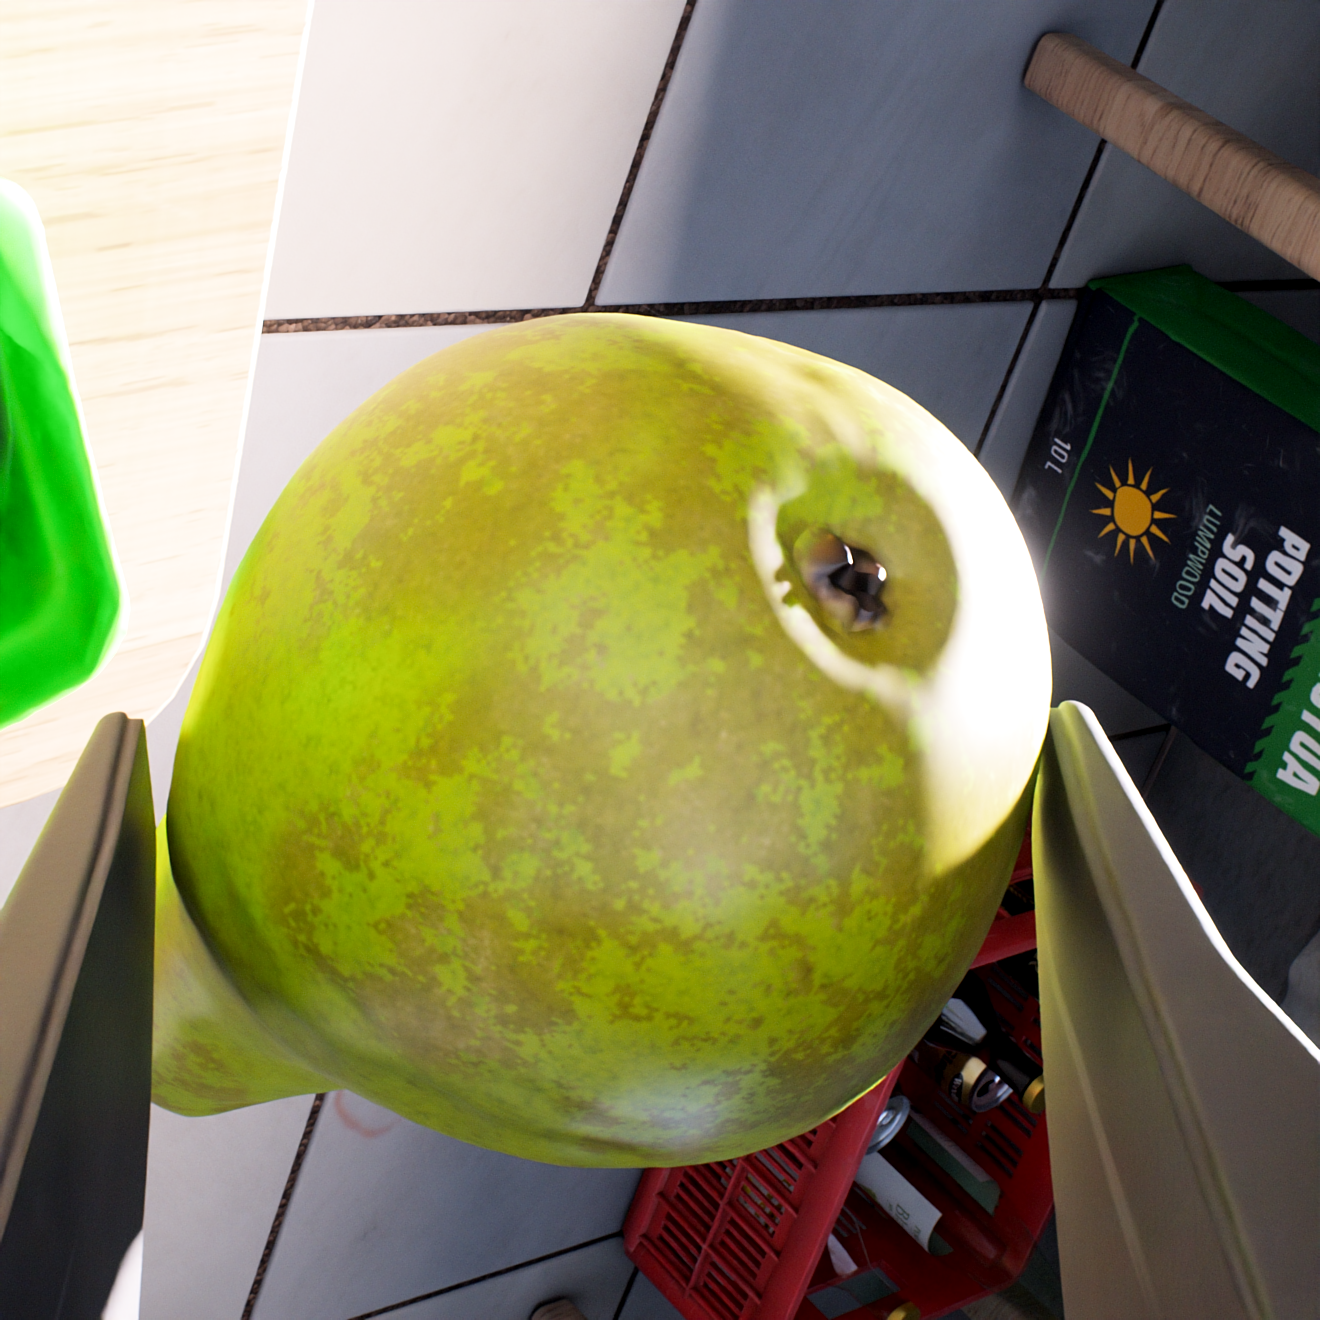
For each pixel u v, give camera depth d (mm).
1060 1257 196
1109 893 181
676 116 1565
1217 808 2291
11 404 327
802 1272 2019
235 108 381
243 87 380
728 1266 2081
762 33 1573
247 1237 1873
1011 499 1976
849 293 1744
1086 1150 187
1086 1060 186
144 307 389
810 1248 2011
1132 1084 174
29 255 305
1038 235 1835
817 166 1662
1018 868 2036
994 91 1728
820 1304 2472
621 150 1551
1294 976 2247
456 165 1480
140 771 197
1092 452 1905
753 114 1603
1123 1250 178
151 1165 1767
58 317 312
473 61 1449
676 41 1538
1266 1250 155
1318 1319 150
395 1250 1993
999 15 1693
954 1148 2206
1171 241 1934
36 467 334
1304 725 1809
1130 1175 175
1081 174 1829
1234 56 1866
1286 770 1824
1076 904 188
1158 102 1664
